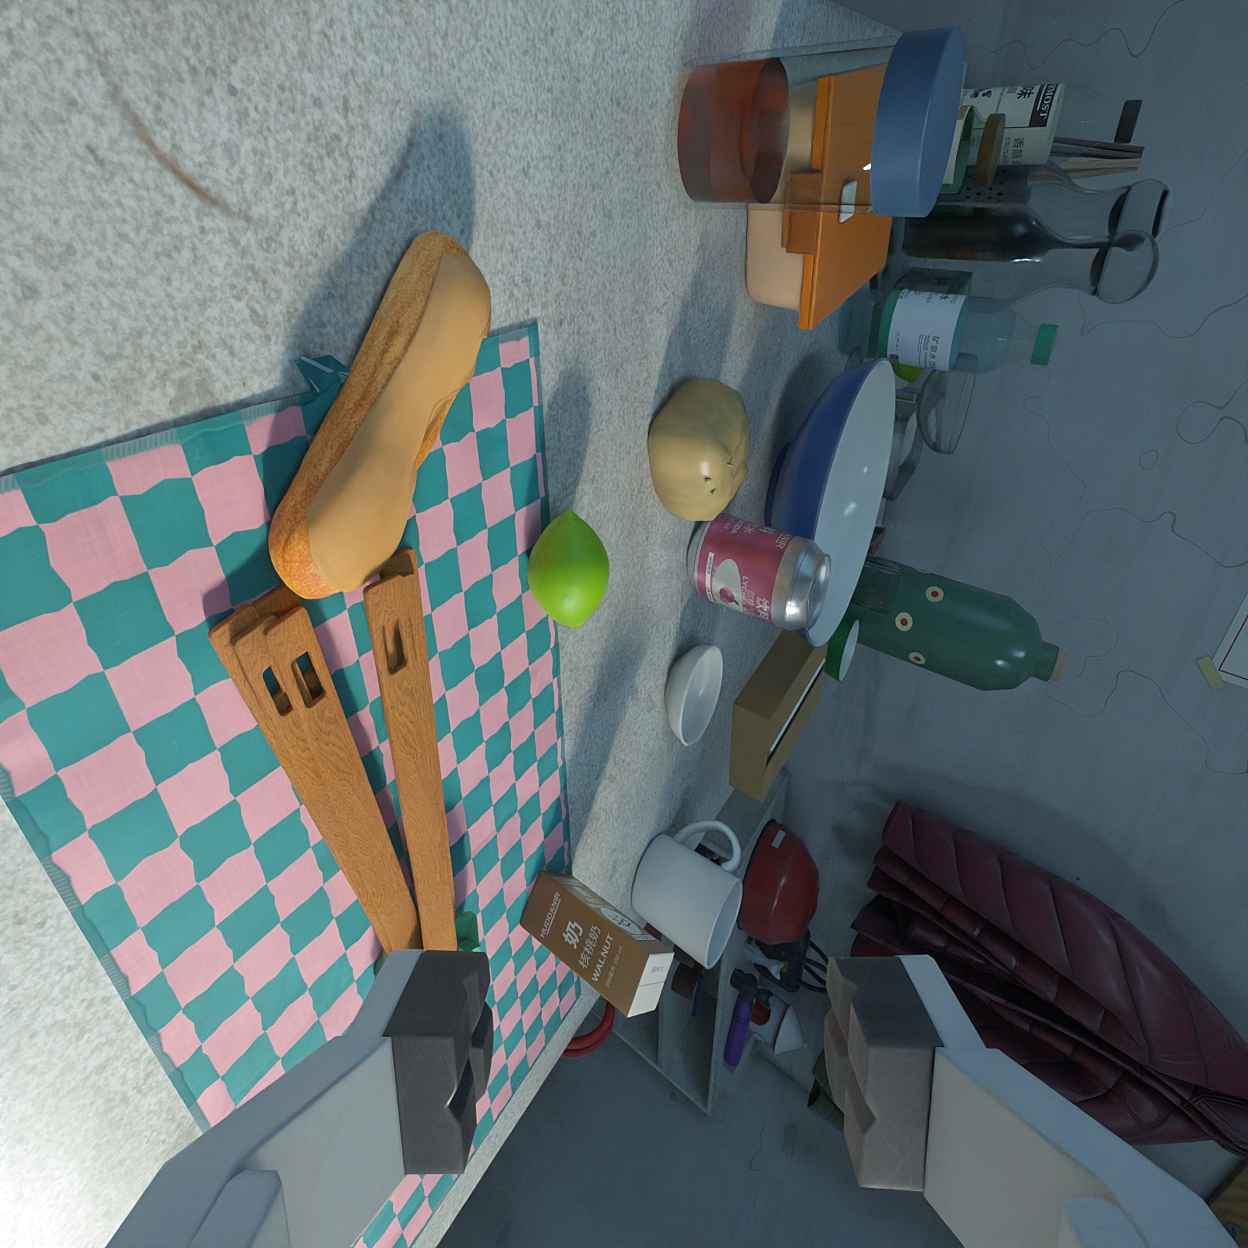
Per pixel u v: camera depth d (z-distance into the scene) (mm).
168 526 221
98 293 191
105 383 198
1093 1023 1180
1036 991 1244
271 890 294
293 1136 69
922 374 1128
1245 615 976
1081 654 1136
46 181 176
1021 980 1286
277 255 229
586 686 482
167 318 207
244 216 218
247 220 219
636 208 388
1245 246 840
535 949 518
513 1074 540
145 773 236
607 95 344
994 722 1277
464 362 272
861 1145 80
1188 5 796
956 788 1381
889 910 1583
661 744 626
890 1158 80
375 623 261
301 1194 70
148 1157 278
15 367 181
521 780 439
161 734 237
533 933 476
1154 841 1175
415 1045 80
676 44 381
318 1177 72
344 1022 356
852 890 1671
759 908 1514
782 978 1790
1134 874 1218
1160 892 1201
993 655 911
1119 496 1019
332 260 246
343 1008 352
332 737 280
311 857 308
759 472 658
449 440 313
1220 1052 1076
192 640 237
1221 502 947
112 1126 261
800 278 492
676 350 467
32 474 189
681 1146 1999
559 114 320
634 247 396
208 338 218
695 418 441
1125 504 1018
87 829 225
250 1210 60
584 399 394
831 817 1624
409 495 265
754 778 806
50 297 183
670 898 627
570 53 316
